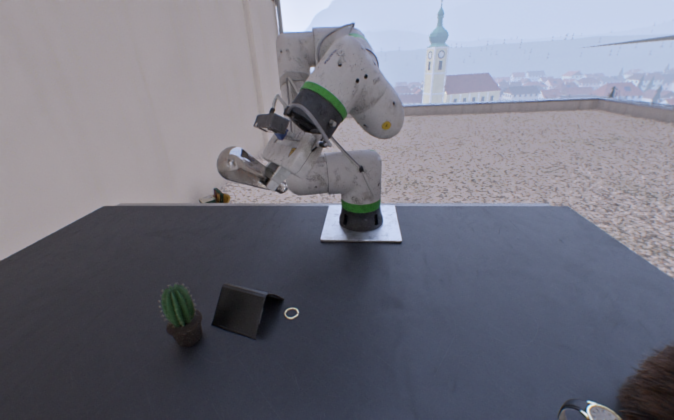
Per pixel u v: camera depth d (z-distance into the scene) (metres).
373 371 0.524
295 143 0.519
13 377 0.549
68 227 1.106
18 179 1.483
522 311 0.632
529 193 2.991
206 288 0.751
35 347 0.609
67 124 1.729
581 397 0.467
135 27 2.248
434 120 7.054
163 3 2.564
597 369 0.507
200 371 0.541
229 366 0.547
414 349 0.561
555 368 0.513
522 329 0.590
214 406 0.483
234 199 3.231
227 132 3.762
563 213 1.015
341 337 0.594
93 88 1.896
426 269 0.776
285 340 0.594
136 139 2.254
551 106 7.444
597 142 4.591
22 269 0.869
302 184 0.875
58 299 0.741
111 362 0.567
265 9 4.972
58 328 0.653
